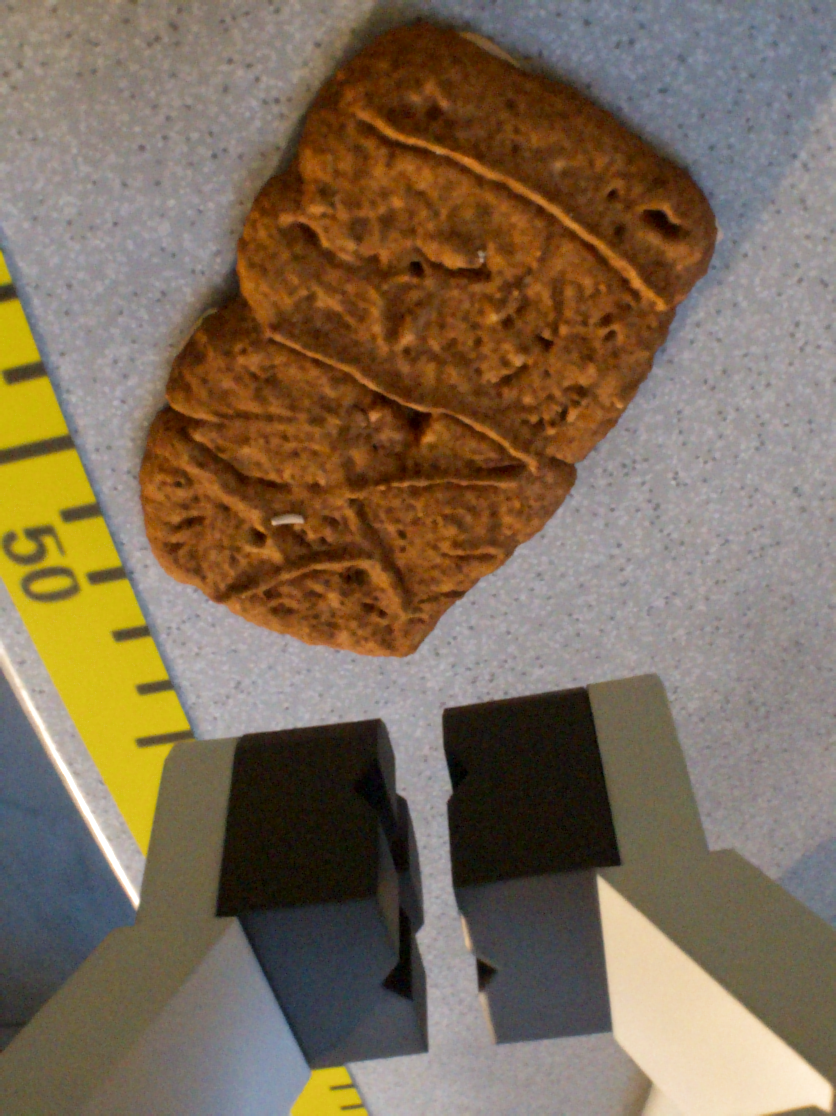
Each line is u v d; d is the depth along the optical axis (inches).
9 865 61.83
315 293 4.70
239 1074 2.68
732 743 6.98
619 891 2.44
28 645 6.09
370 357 4.89
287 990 2.78
